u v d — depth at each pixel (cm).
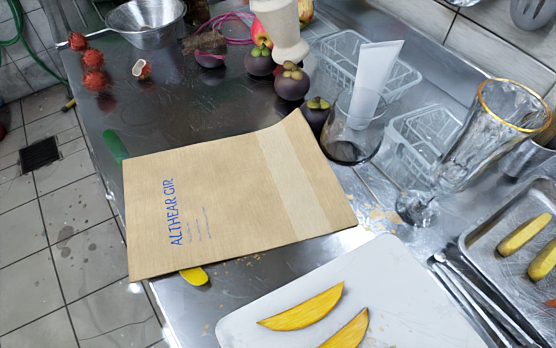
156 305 117.2
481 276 38.9
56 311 114.5
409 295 36.1
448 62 55.6
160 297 37.4
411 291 36.4
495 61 49.6
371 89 45.8
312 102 48.3
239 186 46.1
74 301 117.2
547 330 34.3
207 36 66.1
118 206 44.6
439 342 33.0
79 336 109.6
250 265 39.8
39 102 183.4
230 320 34.6
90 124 54.0
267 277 39.0
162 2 68.3
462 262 40.0
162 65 63.7
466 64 52.7
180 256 39.1
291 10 47.5
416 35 58.6
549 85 43.8
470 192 46.3
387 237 40.4
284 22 48.7
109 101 57.4
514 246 38.6
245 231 42.0
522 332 32.9
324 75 61.8
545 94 45.0
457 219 43.7
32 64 175.9
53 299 117.1
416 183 47.2
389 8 62.7
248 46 67.5
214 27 72.1
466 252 37.7
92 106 56.7
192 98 57.8
